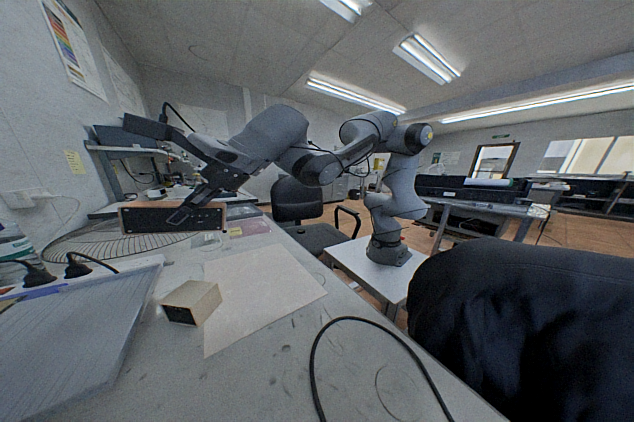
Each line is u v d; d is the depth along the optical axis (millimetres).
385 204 626
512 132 4631
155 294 333
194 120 2440
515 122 4394
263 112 273
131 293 268
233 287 353
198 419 170
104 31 1324
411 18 1377
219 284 362
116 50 1488
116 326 214
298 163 300
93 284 286
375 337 255
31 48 656
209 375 206
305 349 237
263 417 172
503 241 286
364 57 1876
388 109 3375
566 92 2651
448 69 1942
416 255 758
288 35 1575
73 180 733
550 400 241
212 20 1424
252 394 190
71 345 191
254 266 428
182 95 2298
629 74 1821
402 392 193
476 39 1591
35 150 593
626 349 180
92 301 252
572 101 2996
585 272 199
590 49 1700
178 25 1480
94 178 871
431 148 6333
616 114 3447
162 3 1279
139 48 1783
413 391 194
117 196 963
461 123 4569
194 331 260
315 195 1412
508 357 269
